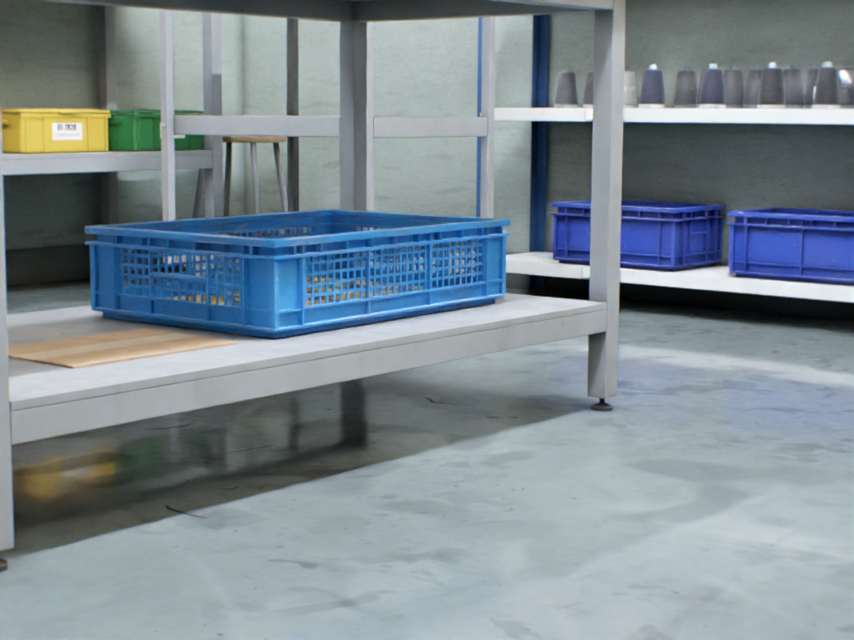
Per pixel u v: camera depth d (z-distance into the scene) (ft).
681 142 14.269
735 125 13.901
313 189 17.301
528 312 8.589
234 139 16.070
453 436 8.443
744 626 5.326
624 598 5.630
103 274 8.203
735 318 13.415
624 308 14.063
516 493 7.182
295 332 7.631
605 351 9.098
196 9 9.041
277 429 8.602
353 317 7.918
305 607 5.507
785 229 12.678
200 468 7.648
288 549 6.238
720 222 13.943
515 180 15.515
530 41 15.233
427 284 8.419
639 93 14.503
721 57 13.923
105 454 7.923
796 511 6.880
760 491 7.244
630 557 6.152
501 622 5.357
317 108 17.141
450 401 9.469
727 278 12.990
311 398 9.542
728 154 13.974
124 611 5.449
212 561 6.064
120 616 5.395
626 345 11.808
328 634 5.223
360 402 9.420
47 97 15.759
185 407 6.561
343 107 10.226
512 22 15.348
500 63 15.491
